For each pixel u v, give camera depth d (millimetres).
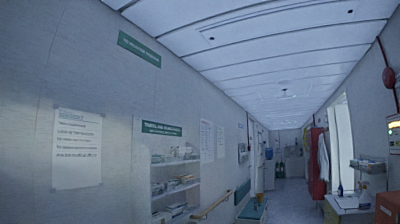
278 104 2837
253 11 828
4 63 373
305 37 1004
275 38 1053
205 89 1730
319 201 3266
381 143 958
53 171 493
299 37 1013
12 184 365
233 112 2555
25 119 433
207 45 1174
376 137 1037
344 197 1195
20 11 403
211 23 943
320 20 795
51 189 473
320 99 2493
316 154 2935
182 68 1373
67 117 569
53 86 528
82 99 634
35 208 410
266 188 5100
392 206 567
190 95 1445
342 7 664
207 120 1687
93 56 689
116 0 729
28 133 437
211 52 1268
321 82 1777
